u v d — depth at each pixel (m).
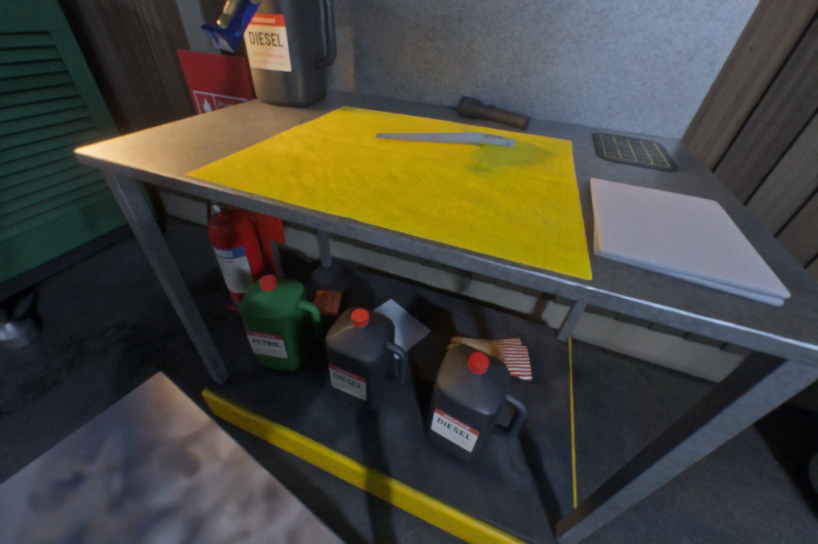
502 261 0.338
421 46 0.798
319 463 0.868
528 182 0.490
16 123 1.114
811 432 1.039
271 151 0.546
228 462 0.332
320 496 0.846
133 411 0.367
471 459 0.772
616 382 1.149
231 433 0.957
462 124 0.724
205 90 0.952
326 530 0.293
